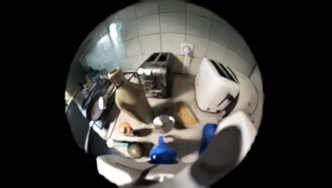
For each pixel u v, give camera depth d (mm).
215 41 211
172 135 236
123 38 284
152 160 108
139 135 236
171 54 311
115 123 276
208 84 204
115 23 154
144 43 330
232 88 140
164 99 343
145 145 211
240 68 243
